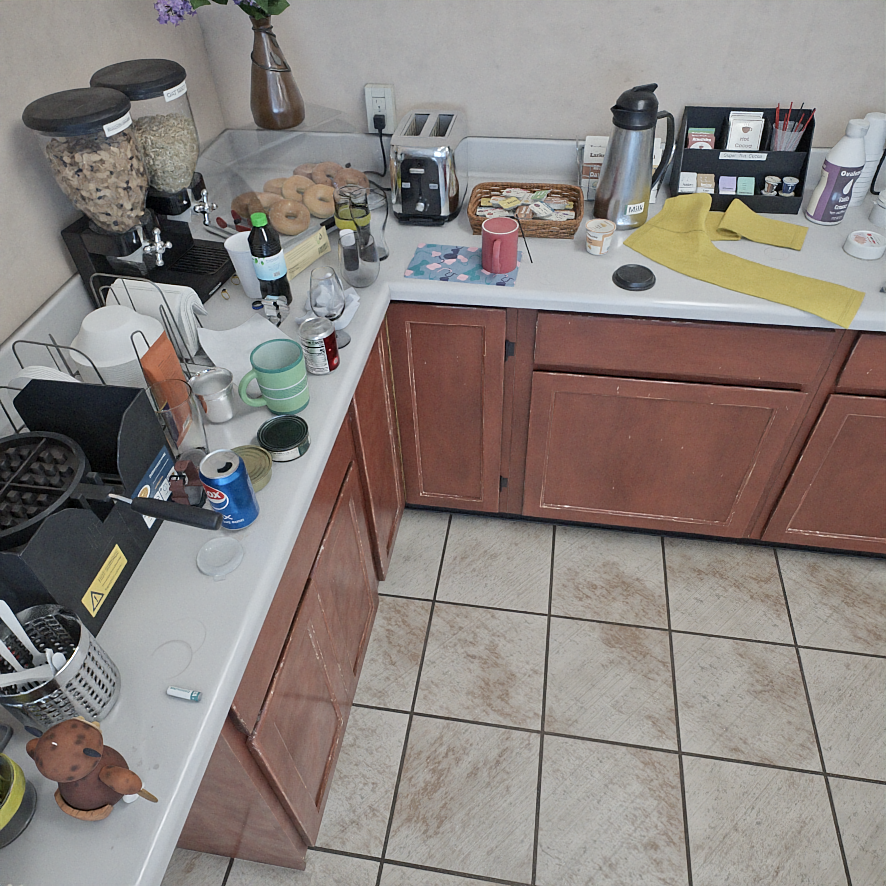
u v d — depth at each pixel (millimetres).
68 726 681
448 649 1858
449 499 2029
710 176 1713
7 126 1183
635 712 1719
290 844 1328
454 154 1599
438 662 1832
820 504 1809
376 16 1681
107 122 1136
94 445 1061
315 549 1232
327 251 1603
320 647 1319
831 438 1639
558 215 1643
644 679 1781
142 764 780
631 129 1499
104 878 700
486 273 1518
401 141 1599
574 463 1849
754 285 1454
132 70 1278
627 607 1935
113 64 1315
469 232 1665
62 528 814
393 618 1932
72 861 712
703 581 1990
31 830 734
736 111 1673
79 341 1120
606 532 2127
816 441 1652
